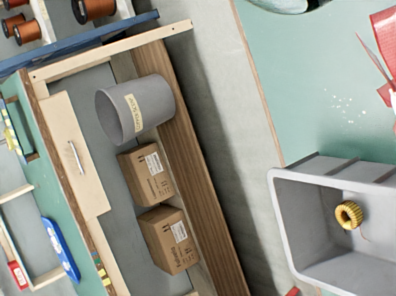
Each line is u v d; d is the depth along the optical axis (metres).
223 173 2.214
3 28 2.109
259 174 1.978
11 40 2.234
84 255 1.782
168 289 2.695
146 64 2.145
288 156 0.553
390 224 0.454
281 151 0.561
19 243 2.267
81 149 1.693
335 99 0.458
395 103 0.307
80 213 1.669
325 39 0.437
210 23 1.848
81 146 1.692
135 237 2.590
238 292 2.280
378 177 0.404
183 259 2.432
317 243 0.531
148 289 2.631
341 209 0.482
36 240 2.312
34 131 1.666
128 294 1.822
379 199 0.455
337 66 0.439
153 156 2.353
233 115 1.968
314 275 0.499
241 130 1.963
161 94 2.020
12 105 1.855
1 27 2.205
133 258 2.584
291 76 0.497
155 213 2.485
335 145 0.482
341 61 0.432
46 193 1.937
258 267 2.285
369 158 0.449
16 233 2.260
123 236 2.555
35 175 1.997
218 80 1.958
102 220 2.494
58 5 2.352
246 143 1.969
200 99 2.129
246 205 2.156
